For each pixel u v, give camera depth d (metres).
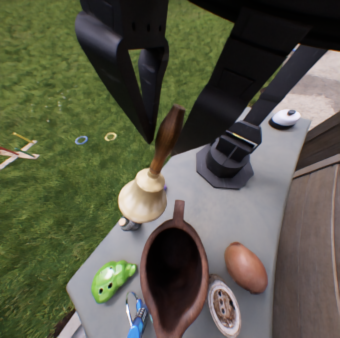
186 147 0.085
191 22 3.832
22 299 0.879
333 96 1.686
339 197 0.580
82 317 0.296
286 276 0.599
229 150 0.366
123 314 0.289
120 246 0.347
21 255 1.004
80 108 1.996
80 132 1.652
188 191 0.415
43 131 1.733
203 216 0.371
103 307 0.297
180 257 0.317
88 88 2.295
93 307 0.299
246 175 0.423
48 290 0.873
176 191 0.418
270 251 0.325
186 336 0.271
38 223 1.106
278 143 0.499
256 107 0.293
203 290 0.170
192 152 0.504
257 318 0.278
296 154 0.468
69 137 1.629
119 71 0.058
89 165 1.390
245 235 0.343
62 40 3.451
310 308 0.494
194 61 2.667
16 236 1.073
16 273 0.957
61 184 1.285
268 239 0.337
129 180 1.224
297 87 1.861
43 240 1.036
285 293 0.577
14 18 4.177
